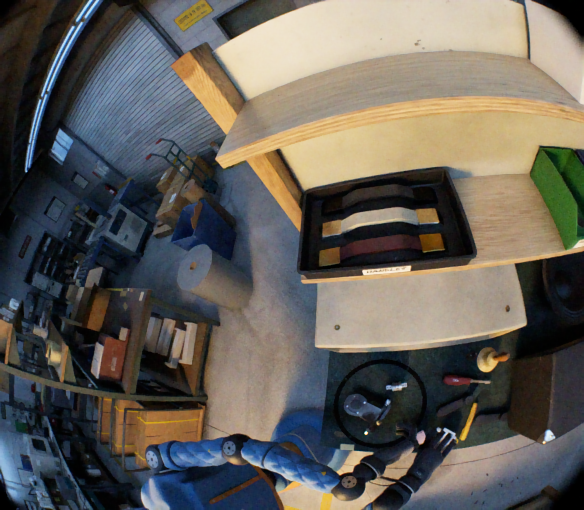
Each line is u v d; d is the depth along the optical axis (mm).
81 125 2699
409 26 150
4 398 1650
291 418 1278
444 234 328
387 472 926
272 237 2335
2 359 432
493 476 483
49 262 3794
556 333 330
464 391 459
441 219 335
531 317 414
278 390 1576
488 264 274
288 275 2035
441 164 343
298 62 235
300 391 1503
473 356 495
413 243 325
